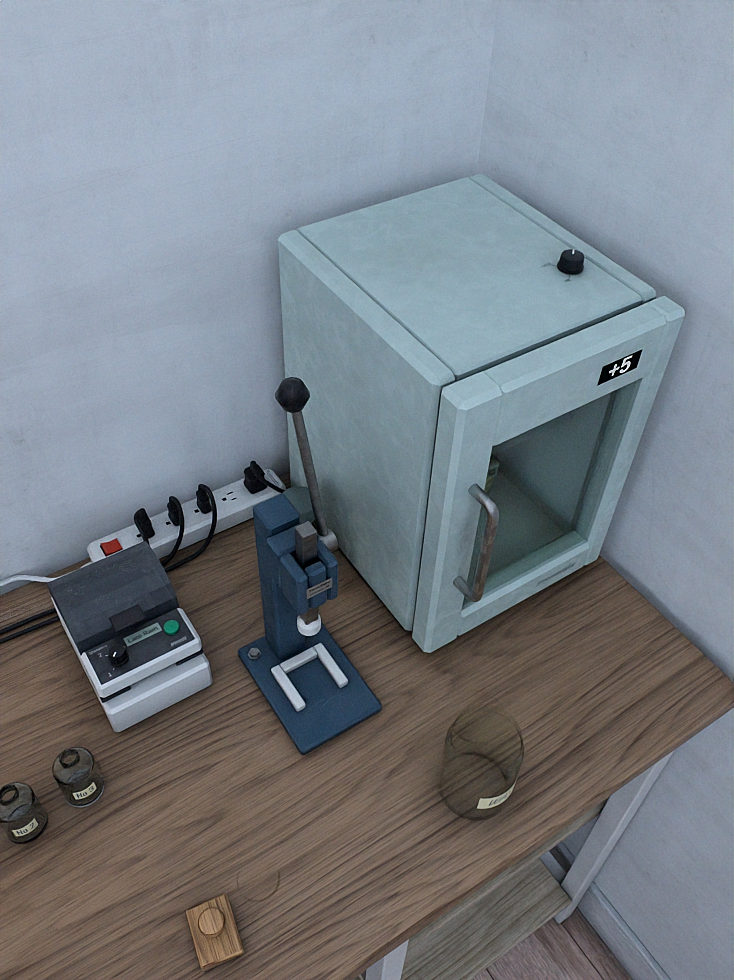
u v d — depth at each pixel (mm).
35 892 868
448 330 832
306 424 1089
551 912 1580
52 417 1005
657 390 942
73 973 820
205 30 820
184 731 993
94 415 1037
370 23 910
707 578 1058
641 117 877
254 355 1119
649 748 994
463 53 1000
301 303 959
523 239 950
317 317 937
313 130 955
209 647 1071
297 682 1024
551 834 939
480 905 1584
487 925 1561
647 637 1098
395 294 871
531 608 1124
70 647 1065
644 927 1549
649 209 914
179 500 1215
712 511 1007
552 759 981
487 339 824
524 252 932
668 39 817
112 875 882
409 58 964
